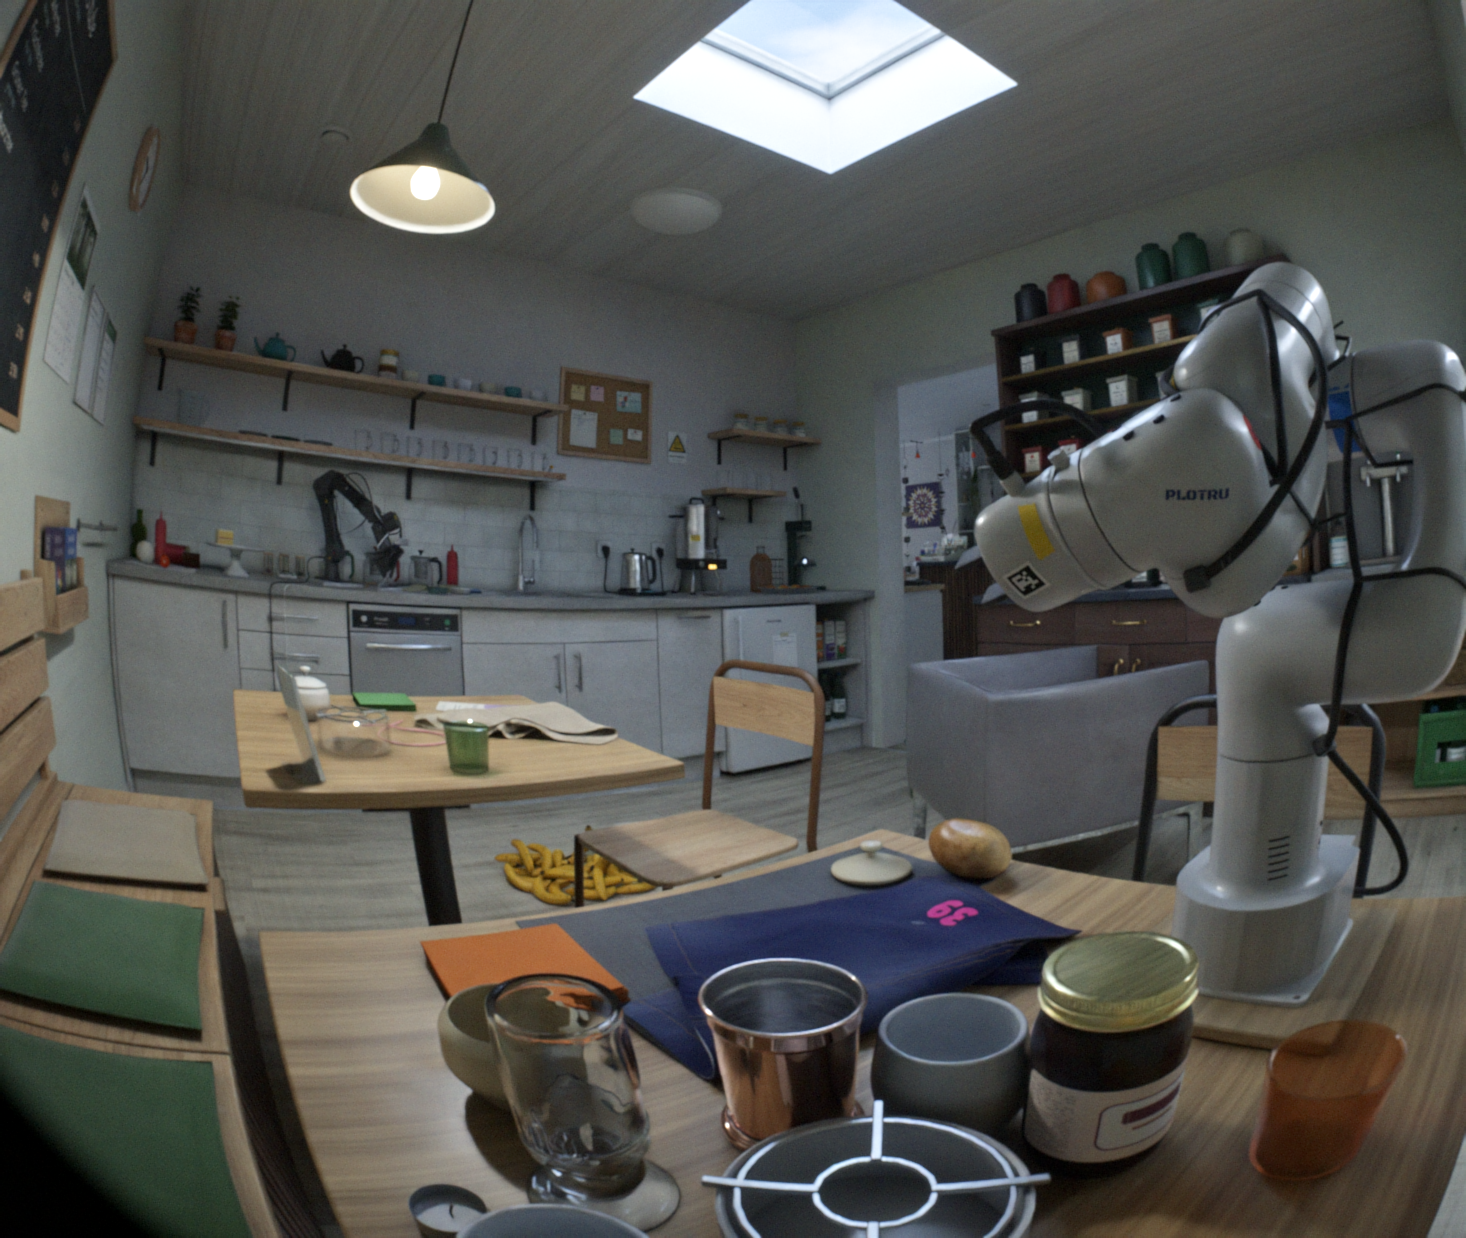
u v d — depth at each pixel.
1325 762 0.381
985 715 1.752
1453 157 2.256
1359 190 2.567
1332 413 0.490
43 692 0.851
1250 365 0.407
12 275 0.721
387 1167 0.158
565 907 1.755
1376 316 2.483
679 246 3.698
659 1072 0.313
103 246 1.345
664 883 1.179
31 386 0.899
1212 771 0.936
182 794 1.669
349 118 2.287
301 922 1.244
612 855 1.285
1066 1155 0.201
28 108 0.629
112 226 1.400
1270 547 0.349
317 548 2.724
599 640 3.040
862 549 4.271
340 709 0.960
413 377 3.058
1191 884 0.403
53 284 0.974
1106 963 0.259
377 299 3.128
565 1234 0.125
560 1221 0.126
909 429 9.107
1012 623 3.009
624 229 3.468
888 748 3.926
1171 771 0.979
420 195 1.286
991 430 9.220
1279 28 1.974
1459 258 2.233
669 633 3.283
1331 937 0.334
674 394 4.234
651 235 3.553
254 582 2.054
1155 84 2.362
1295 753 0.377
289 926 1.199
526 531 3.470
